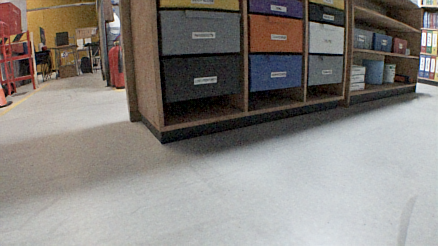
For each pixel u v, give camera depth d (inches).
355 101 56.80
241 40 35.92
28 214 18.34
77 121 49.09
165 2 28.46
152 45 29.38
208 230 17.78
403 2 64.44
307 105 48.19
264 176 25.45
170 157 30.72
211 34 32.76
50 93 99.54
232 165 28.19
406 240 14.25
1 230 15.64
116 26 114.54
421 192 19.58
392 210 17.86
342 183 23.01
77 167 28.00
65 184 23.96
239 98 39.52
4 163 28.48
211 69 34.30
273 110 41.94
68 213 19.15
